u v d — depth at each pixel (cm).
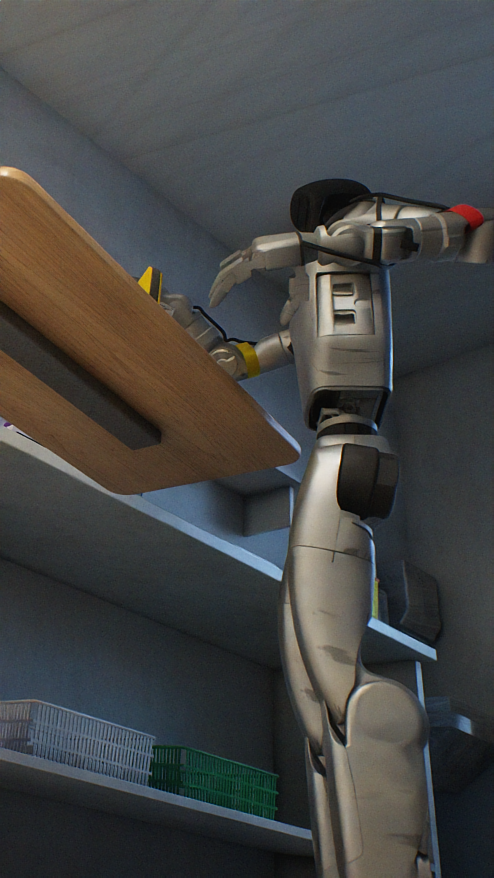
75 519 184.8
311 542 99.4
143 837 218.2
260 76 270.6
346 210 123.2
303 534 100.4
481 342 372.0
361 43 254.8
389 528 357.0
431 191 301.1
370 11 245.5
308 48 259.1
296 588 98.3
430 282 343.1
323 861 103.0
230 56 265.9
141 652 238.9
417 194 303.4
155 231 312.9
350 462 103.1
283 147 294.4
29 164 276.7
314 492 102.3
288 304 114.8
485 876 288.7
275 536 300.3
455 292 346.0
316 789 107.1
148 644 241.7
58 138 291.9
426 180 297.1
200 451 140.9
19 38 272.5
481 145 280.4
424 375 393.2
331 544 98.5
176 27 260.0
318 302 125.0
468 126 274.7
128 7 256.7
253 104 280.5
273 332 346.1
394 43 253.1
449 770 278.9
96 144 305.9
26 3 261.0
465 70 257.2
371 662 247.2
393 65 259.6
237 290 338.0
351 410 122.4
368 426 118.4
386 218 117.4
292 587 99.2
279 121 284.9
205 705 249.1
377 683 90.3
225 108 283.8
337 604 95.5
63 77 283.2
